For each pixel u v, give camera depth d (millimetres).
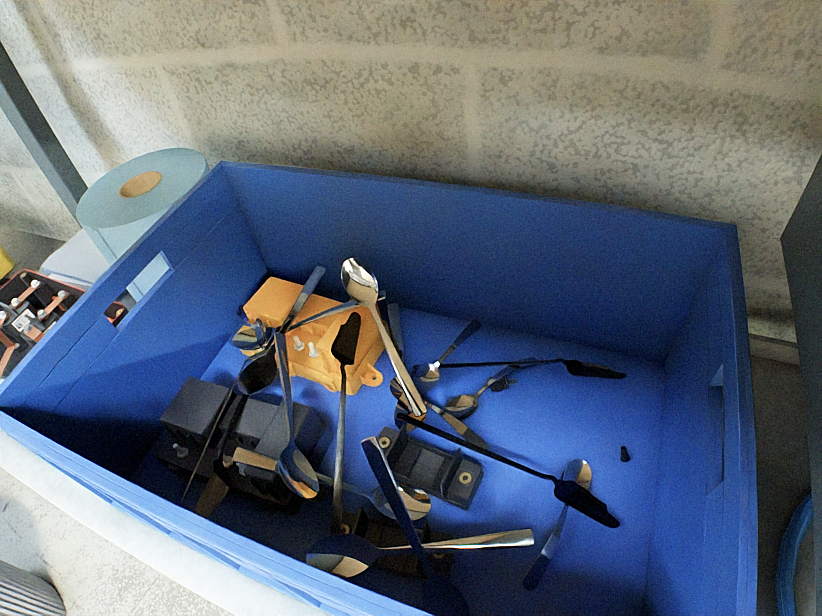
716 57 419
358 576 453
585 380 571
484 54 508
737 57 411
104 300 475
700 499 333
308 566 270
